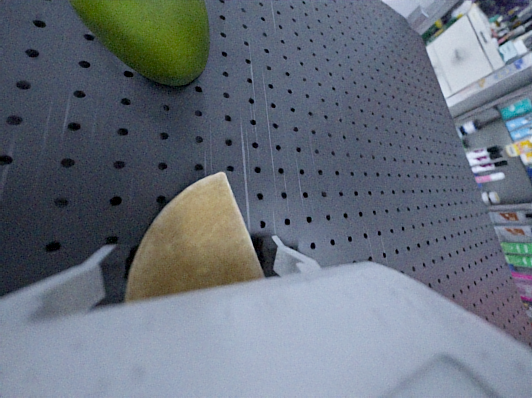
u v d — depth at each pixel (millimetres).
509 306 250
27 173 82
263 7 184
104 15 67
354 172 180
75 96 98
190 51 89
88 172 91
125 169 98
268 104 154
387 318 51
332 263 141
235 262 84
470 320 51
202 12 87
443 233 224
